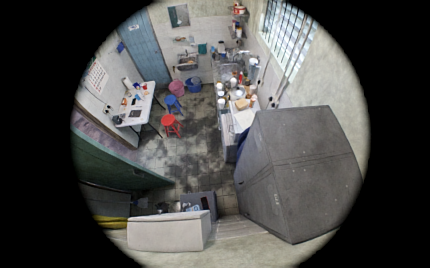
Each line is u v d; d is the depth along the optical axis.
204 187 2.205
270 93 1.463
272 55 1.283
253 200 0.955
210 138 2.629
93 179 1.264
